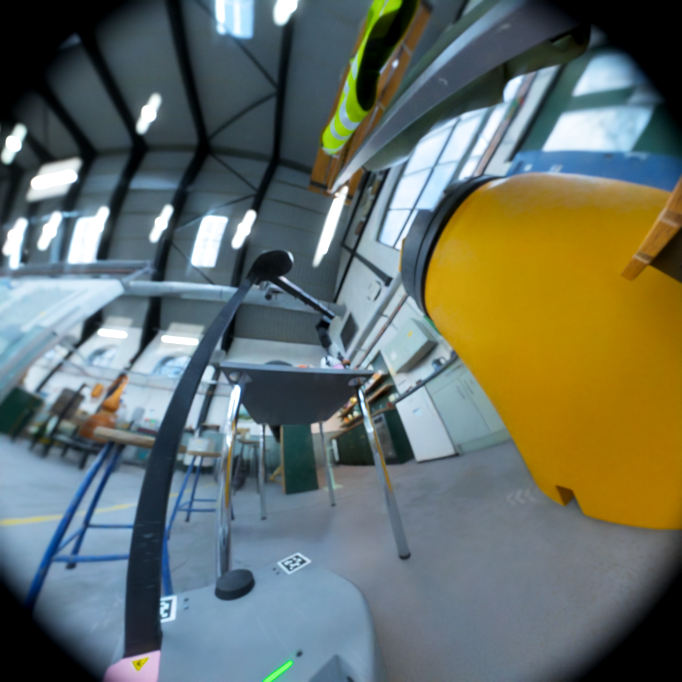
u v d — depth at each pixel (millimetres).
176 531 243
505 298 252
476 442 854
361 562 221
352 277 5073
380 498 716
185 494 731
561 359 137
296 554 171
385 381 2918
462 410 1009
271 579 97
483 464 563
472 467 608
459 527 234
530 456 209
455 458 932
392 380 2720
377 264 3525
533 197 126
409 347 2043
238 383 438
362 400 584
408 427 1555
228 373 442
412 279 684
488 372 367
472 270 331
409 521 378
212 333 285
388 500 329
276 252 535
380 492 828
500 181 200
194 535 265
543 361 177
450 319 504
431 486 633
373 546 286
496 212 217
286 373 508
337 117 142
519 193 153
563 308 126
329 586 90
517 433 267
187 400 179
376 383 3104
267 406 731
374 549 269
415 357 2047
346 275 5661
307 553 282
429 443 1236
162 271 3517
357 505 687
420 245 529
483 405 845
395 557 213
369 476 1445
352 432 2940
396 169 2606
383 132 130
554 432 141
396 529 263
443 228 422
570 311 114
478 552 123
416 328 1936
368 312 3848
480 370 415
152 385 2688
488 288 295
